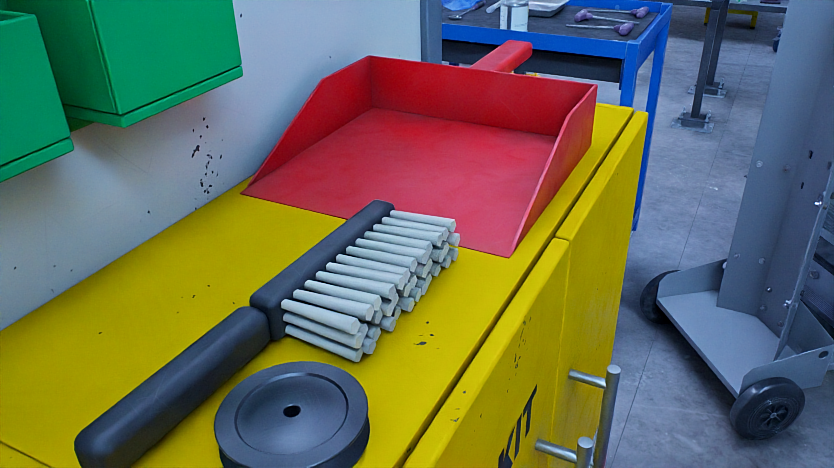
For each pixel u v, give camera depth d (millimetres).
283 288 405
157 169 515
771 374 1720
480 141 659
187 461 335
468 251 496
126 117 386
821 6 1583
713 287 2116
